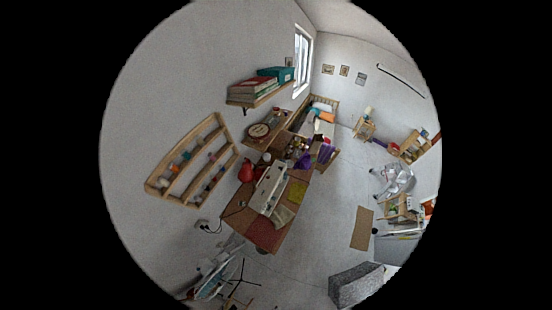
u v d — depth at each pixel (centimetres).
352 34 70.5
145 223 18.5
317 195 149.7
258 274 82.6
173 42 11.4
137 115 13.4
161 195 24.6
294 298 53.6
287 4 28.8
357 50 97.5
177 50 14.4
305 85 181.0
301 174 96.6
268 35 41.2
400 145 157.6
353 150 198.6
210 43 21.8
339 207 131.9
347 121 238.4
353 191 143.3
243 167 64.6
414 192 60.9
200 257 59.7
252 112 68.8
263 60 51.9
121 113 8.3
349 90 176.2
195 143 38.9
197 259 55.5
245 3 15.7
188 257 44.4
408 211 49.8
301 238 112.7
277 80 50.6
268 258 98.1
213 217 67.9
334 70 162.0
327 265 80.5
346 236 101.4
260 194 59.8
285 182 84.7
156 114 19.4
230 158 65.5
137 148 16.1
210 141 40.8
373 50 75.4
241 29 26.6
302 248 103.4
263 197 58.6
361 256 73.5
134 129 13.8
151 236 20.0
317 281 67.1
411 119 98.6
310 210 136.6
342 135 230.7
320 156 140.0
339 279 54.3
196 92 29.6
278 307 44.6
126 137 11.7
